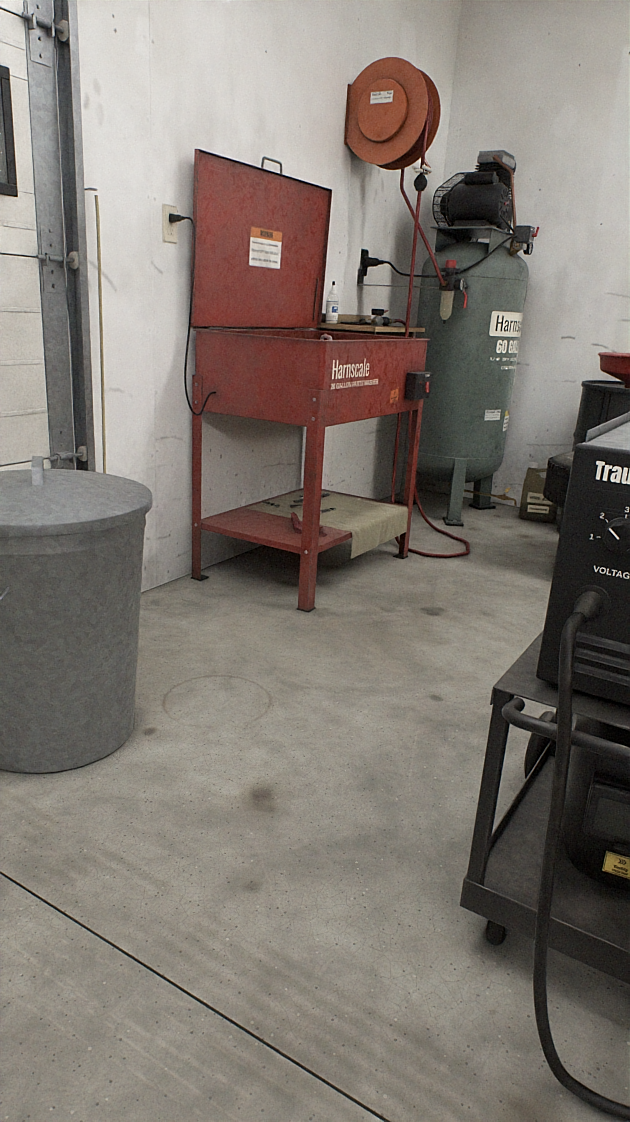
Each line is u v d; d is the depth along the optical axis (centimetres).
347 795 163.9
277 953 123.0
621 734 115.1
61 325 209.1
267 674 215.2
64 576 149.0
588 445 96.6
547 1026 99.6
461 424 365.0
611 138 354.2
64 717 161.1
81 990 114.5
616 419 117.3
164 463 264.9
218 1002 113.8
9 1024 108.6
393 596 279.4
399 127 300.0
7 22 177.8
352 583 290.1
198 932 126.2
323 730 188.5
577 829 120.5
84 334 211.7
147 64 221.0
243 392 251.9
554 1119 100.0
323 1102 100.4
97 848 144.0
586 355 383.9
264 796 162.0
